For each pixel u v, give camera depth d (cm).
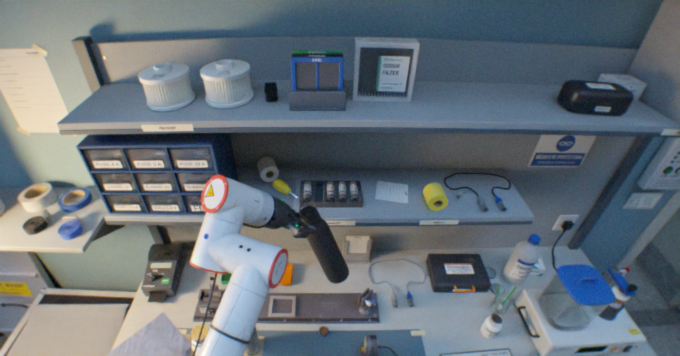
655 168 119.0
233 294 60.3
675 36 80.2
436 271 130.3
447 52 93.7
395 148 113.7
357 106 85.0
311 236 90.5
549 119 81.2
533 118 81.4
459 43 92.1
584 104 81.5
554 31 92.9
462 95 91.2
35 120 109.7
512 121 79.9
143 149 96.1
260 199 72.6
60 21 90.3
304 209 91.5
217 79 78.9
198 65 95.7
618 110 81.6
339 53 78.5
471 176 114.9
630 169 116.5
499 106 86.3
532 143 112.4
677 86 80.5
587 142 111.8
